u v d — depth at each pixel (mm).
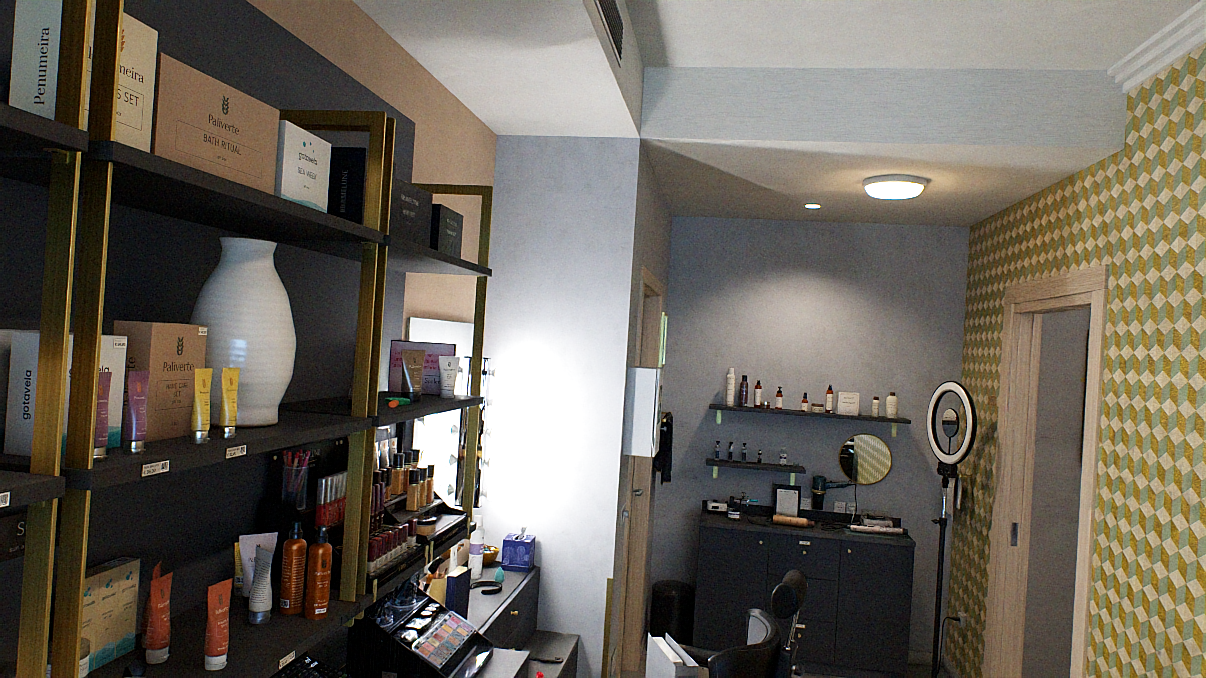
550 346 3335
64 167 896
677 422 5183
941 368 4936
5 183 1108
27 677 891
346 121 1672
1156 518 2632
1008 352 4076
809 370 5059
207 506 1589
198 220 1460
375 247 1657
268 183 1388
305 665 1744
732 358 5135
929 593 4923
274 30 1716
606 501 3287
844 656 4608
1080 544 3138
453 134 2879
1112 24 2622
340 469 2092
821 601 4634
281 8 1773
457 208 2967
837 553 4624
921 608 4929
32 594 892
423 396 2266
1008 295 4125
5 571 1145
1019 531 4044
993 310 4390
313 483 1957
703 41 2985
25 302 1151
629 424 3343
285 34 1758
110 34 943
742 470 5113
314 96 1893
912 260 4974
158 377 1173
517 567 3216
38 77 978
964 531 4666
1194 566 2407
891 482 4970
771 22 2775
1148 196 2809
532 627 3240
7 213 1114
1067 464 4259
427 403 2056
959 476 4571
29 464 942
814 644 4635
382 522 1960
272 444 1291
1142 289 2811
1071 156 3164
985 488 4343
